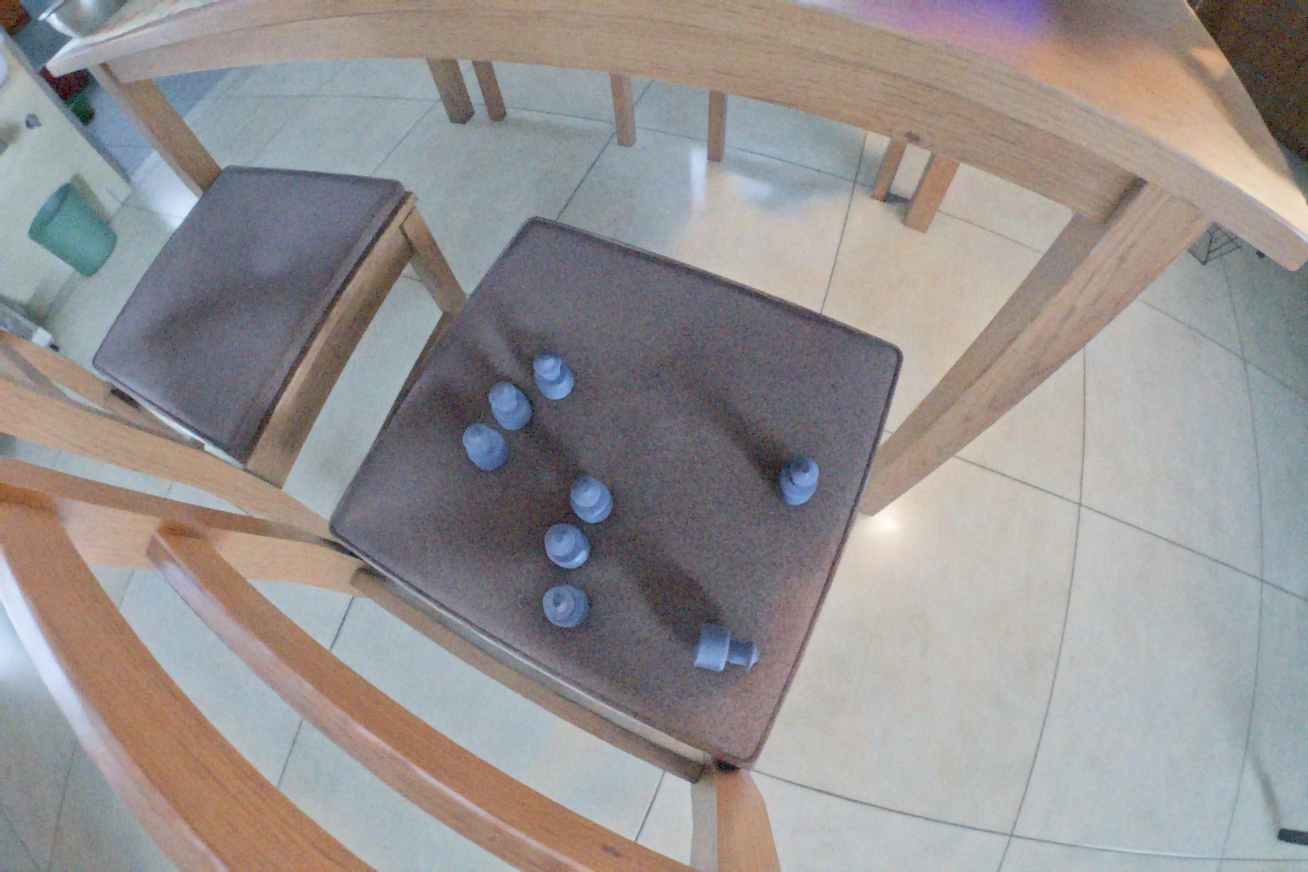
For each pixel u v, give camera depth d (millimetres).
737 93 305
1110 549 795
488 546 418
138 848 630
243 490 483
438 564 415
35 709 725
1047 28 197
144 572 863
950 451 569
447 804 188
